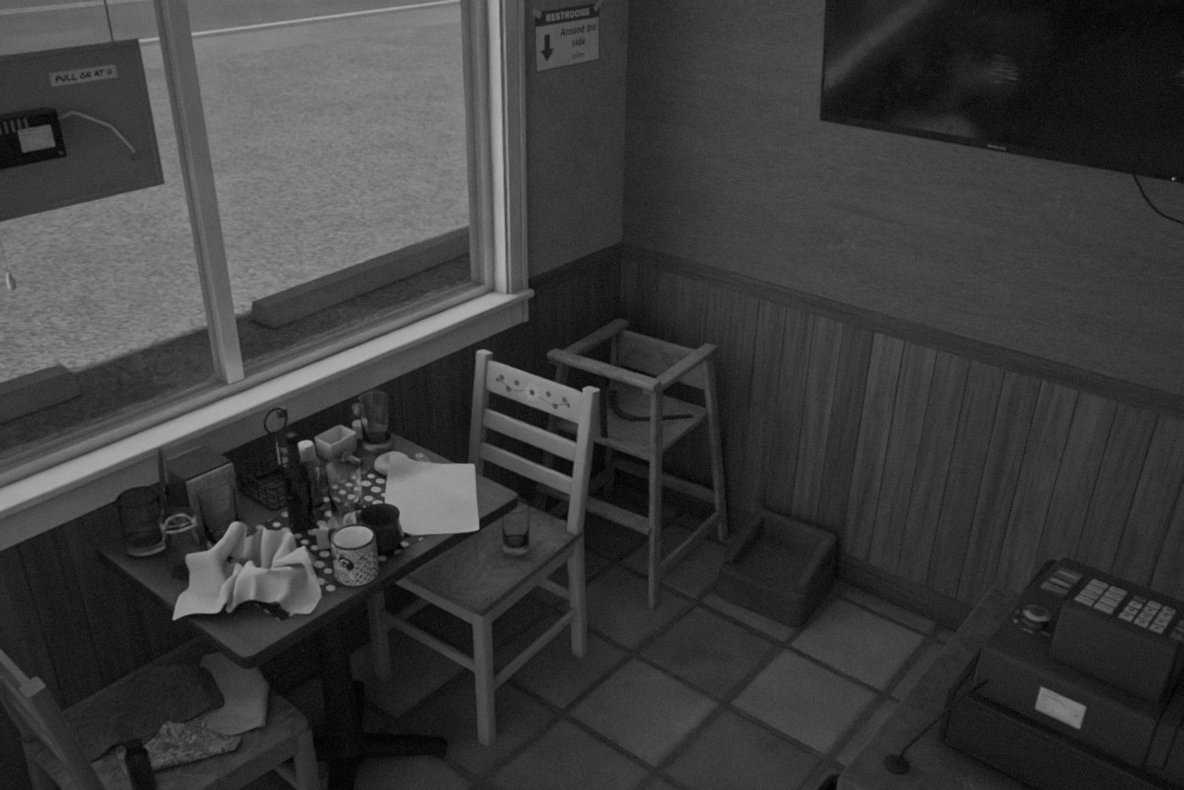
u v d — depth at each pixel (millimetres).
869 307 3035
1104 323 2634
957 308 2866
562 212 3254
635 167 3393
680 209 3338
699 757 2767
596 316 3556
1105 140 2430
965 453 3001
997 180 2677
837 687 3005
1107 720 1419
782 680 3027
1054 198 2604
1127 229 2523
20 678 1798
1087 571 1737
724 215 3240
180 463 2315
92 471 2247
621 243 3534
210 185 2350
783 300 3206
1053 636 1525
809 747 2808
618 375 3070
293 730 2220
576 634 3058
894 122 2739
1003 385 2857
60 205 2042
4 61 1890
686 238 3363
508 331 3225
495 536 2854
